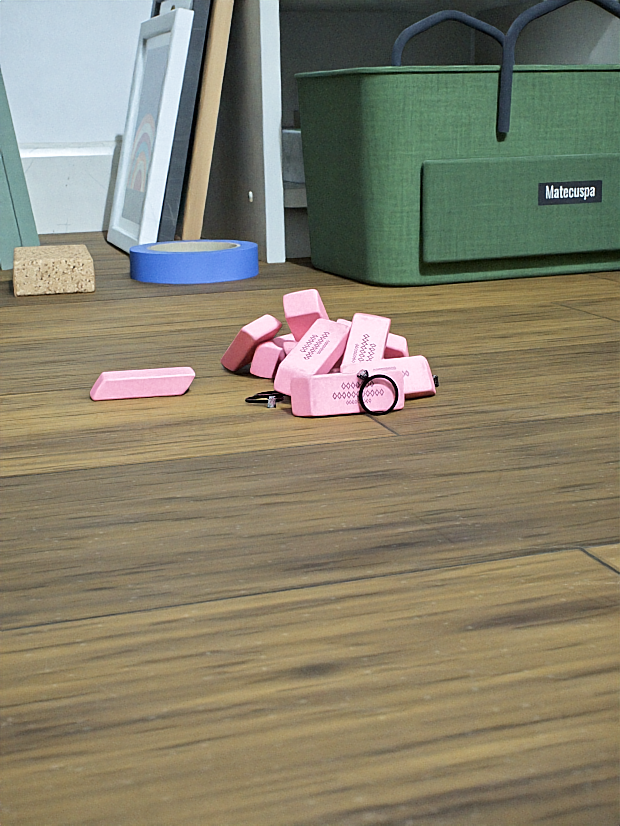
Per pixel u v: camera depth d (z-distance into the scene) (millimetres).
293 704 298
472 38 1605
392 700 299
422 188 955
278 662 321
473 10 1538
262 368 655
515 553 395
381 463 498
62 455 519
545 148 985
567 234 999
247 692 305
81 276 973
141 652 329
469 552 397
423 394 606
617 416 564
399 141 939
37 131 1462
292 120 1527
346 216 1007
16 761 275
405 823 248
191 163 1172
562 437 531
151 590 371
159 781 265
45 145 1462
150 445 532
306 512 439
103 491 469
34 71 1446
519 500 448
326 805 255
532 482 469
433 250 958
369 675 313
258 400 597
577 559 389
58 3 1438
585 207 999
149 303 924
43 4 1433
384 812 252
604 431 539
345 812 252
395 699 300
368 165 955
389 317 840
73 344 767
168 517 437
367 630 339
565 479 471
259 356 651
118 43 1469
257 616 350
